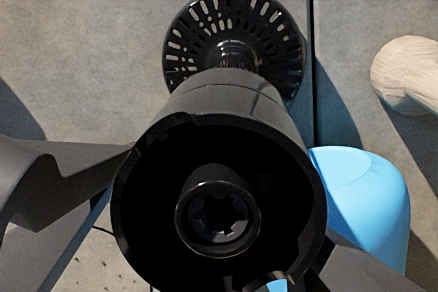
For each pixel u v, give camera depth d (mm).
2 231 62
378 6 305
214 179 103
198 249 109
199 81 141
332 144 341
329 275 108
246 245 108
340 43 314
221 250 111
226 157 116
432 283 381
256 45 289
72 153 98
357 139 339
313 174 102
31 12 316
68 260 108
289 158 134
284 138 100
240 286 120
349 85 325
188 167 122
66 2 312
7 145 64
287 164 134
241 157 120
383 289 88
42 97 337
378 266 105
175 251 130
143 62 325
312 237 109
